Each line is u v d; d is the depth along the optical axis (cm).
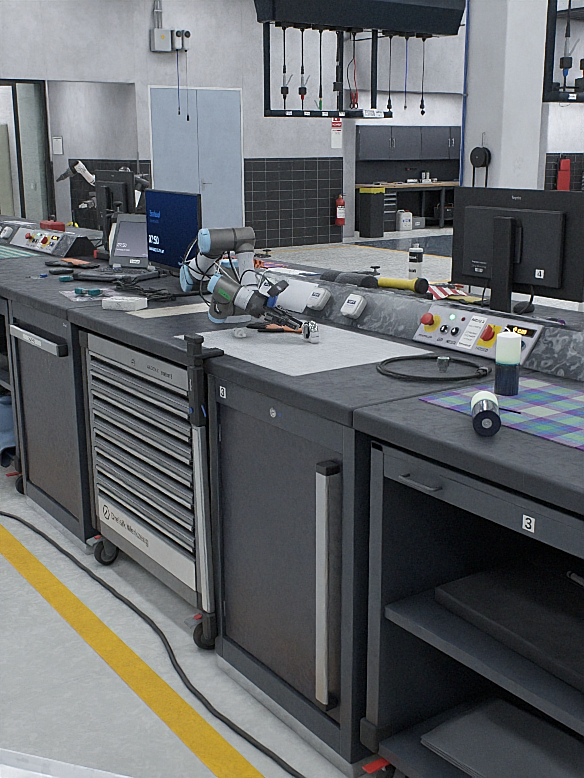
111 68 1292.8
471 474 193.0
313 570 244.0
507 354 222.7
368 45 1530.9
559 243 281.7
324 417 226.0
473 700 248.9
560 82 1805.2
